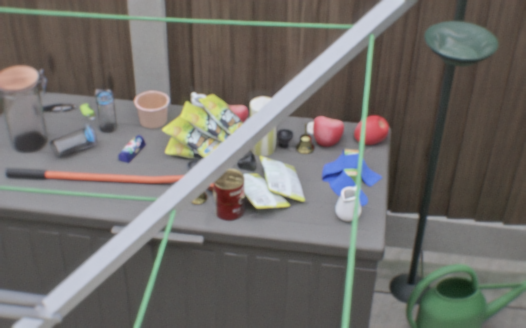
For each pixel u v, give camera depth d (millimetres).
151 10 2444
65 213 2181
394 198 2797
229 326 2381
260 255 2192
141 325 2434
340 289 2225
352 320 2294
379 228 2159
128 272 2304
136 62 2564
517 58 2412
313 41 2483
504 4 2318
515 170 2672
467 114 2565
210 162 951
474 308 2499
